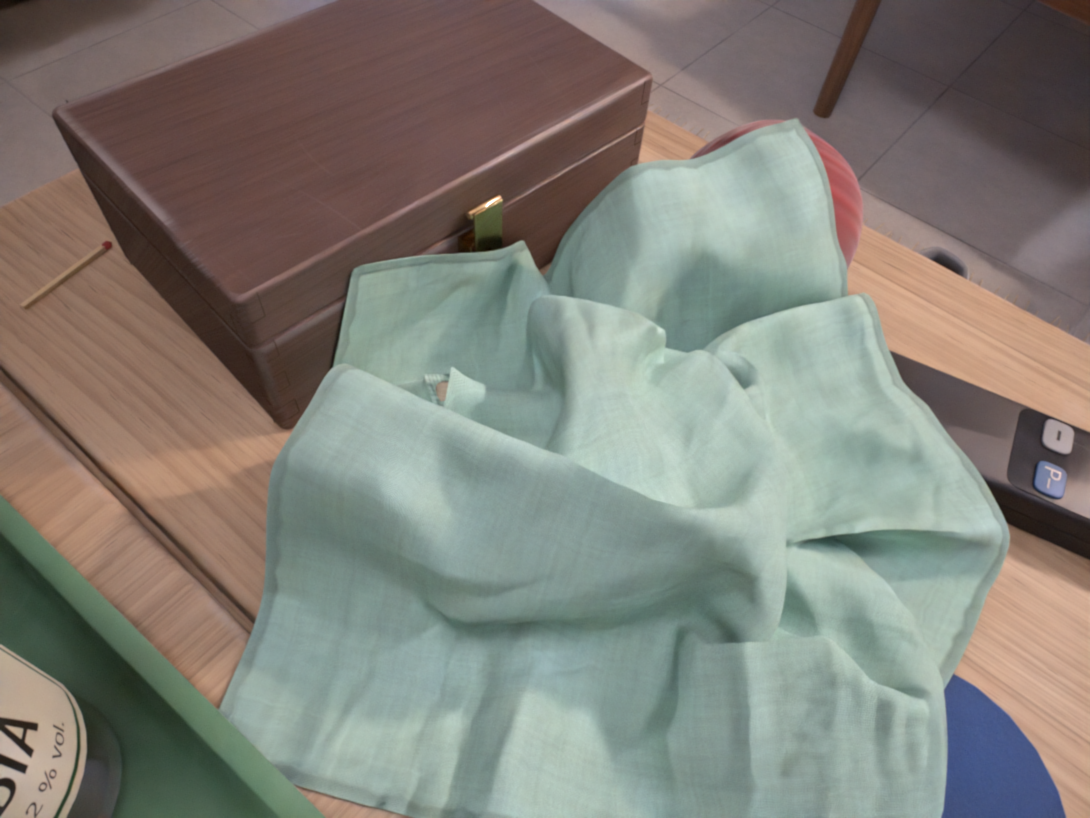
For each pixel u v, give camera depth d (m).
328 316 0.281
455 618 0.246
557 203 0.341
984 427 0.308
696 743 0.233
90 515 0.282
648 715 0.252
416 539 0.230
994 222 1.069
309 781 0.236
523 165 0.307
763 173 0.297
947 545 0.280
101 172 0.284
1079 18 0.887
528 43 0.341
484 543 0.230
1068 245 1.051
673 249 0.289
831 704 0.224
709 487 0.243
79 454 0.326
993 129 1.193
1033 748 0.243
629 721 0.253
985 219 1.071
